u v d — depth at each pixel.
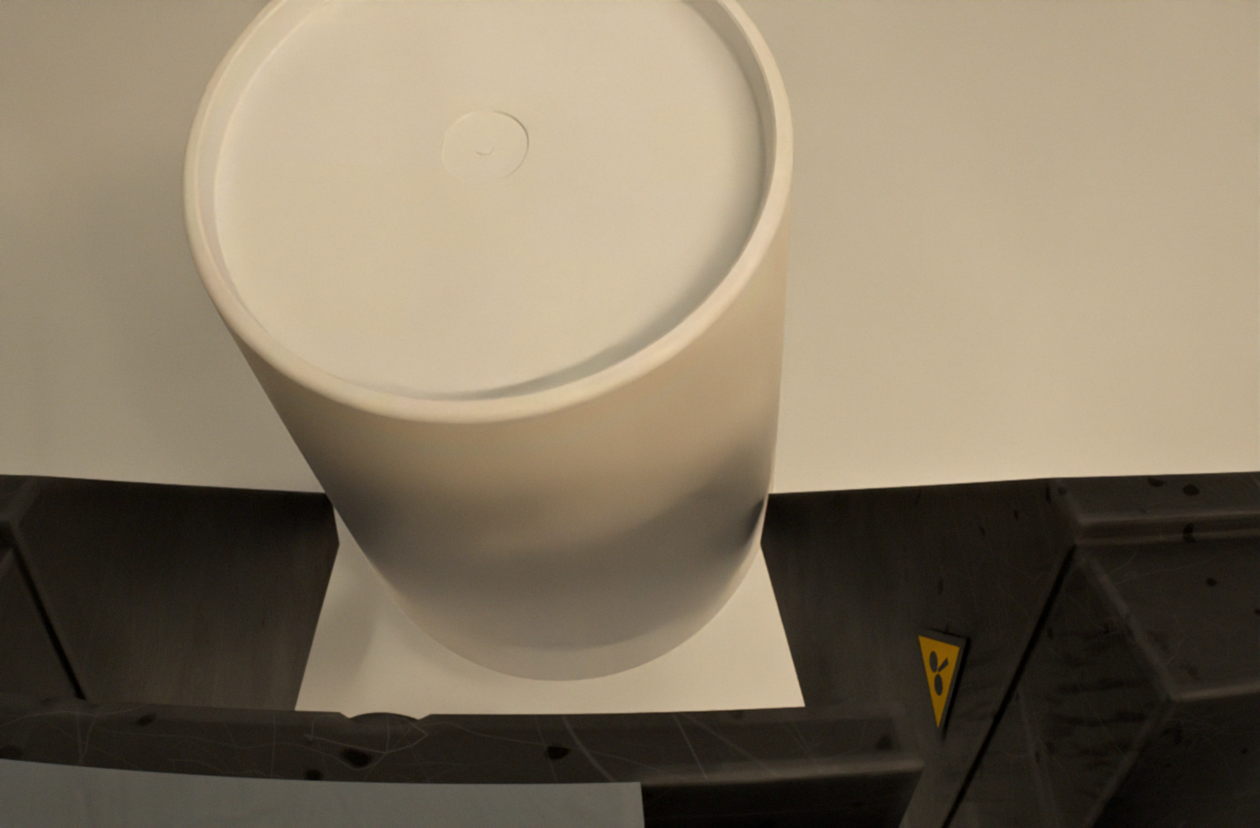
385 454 0.079
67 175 0.323
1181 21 0.356
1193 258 0.340
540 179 0.082
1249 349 0.336
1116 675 0.055
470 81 0.086
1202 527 0.061
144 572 0.075
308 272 0.079
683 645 0.309
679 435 0.087
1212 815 0.057
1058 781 0.061
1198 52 0.354
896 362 0.327
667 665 0.308
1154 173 0.344
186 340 0.316
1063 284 0.335
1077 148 0.344
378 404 0.071
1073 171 0.342
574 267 0.079
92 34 0.331
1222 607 0.055
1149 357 0.333
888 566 0.096
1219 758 0.053
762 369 0.097
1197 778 0.054
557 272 0.079
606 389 0.071
